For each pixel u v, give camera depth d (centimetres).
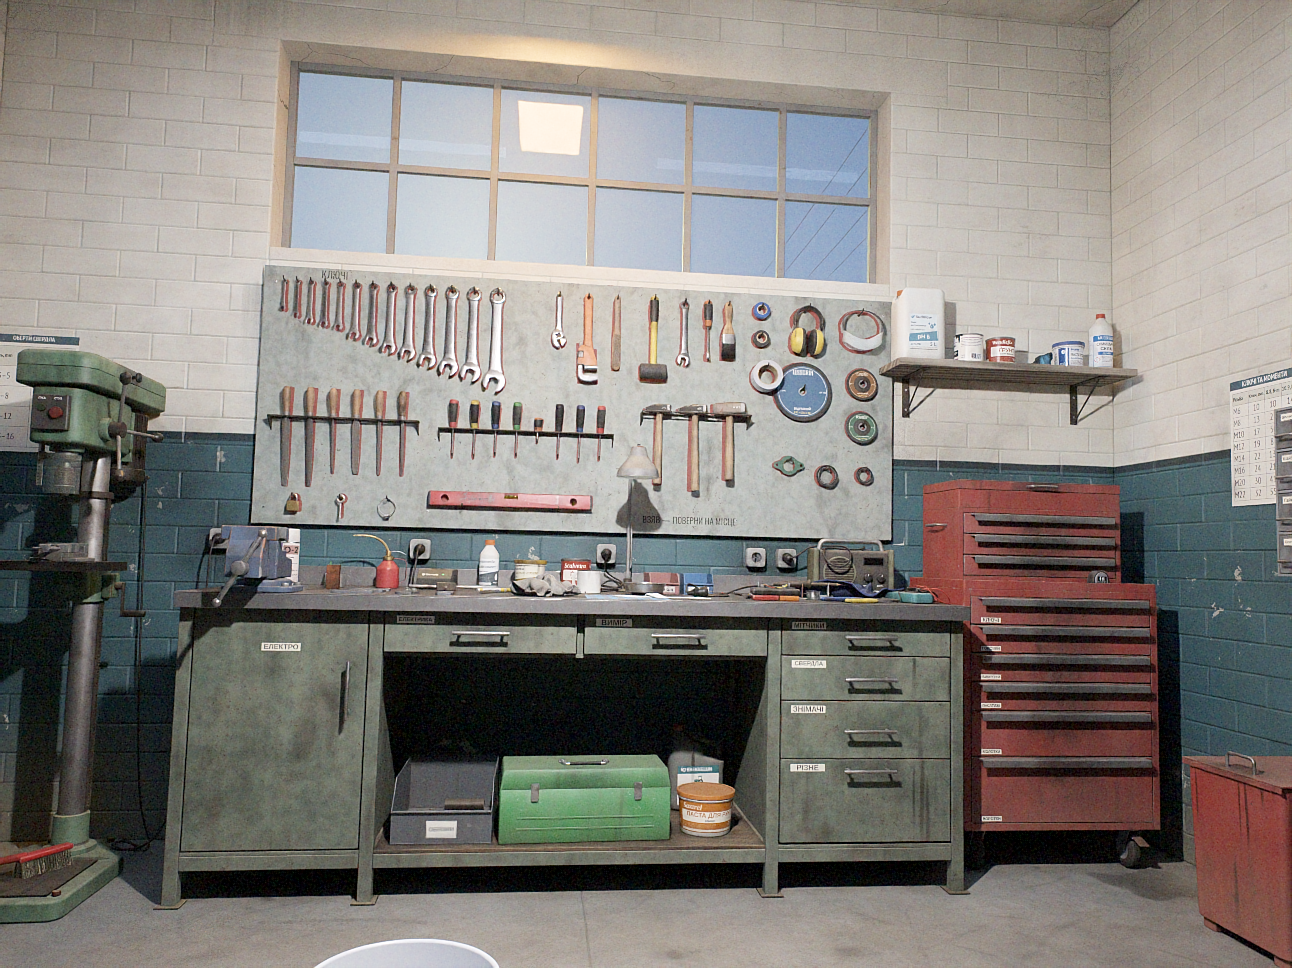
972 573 329.2
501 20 362.0
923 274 375.5
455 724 341.5
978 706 312.5
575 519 348.3
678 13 370.9
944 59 382.9
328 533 340.9
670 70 368.5
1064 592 319.0
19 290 334.0
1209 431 325.5
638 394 354.5
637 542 353.9
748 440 358.3
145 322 338.3
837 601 304.9
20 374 275.6
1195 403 333.1
